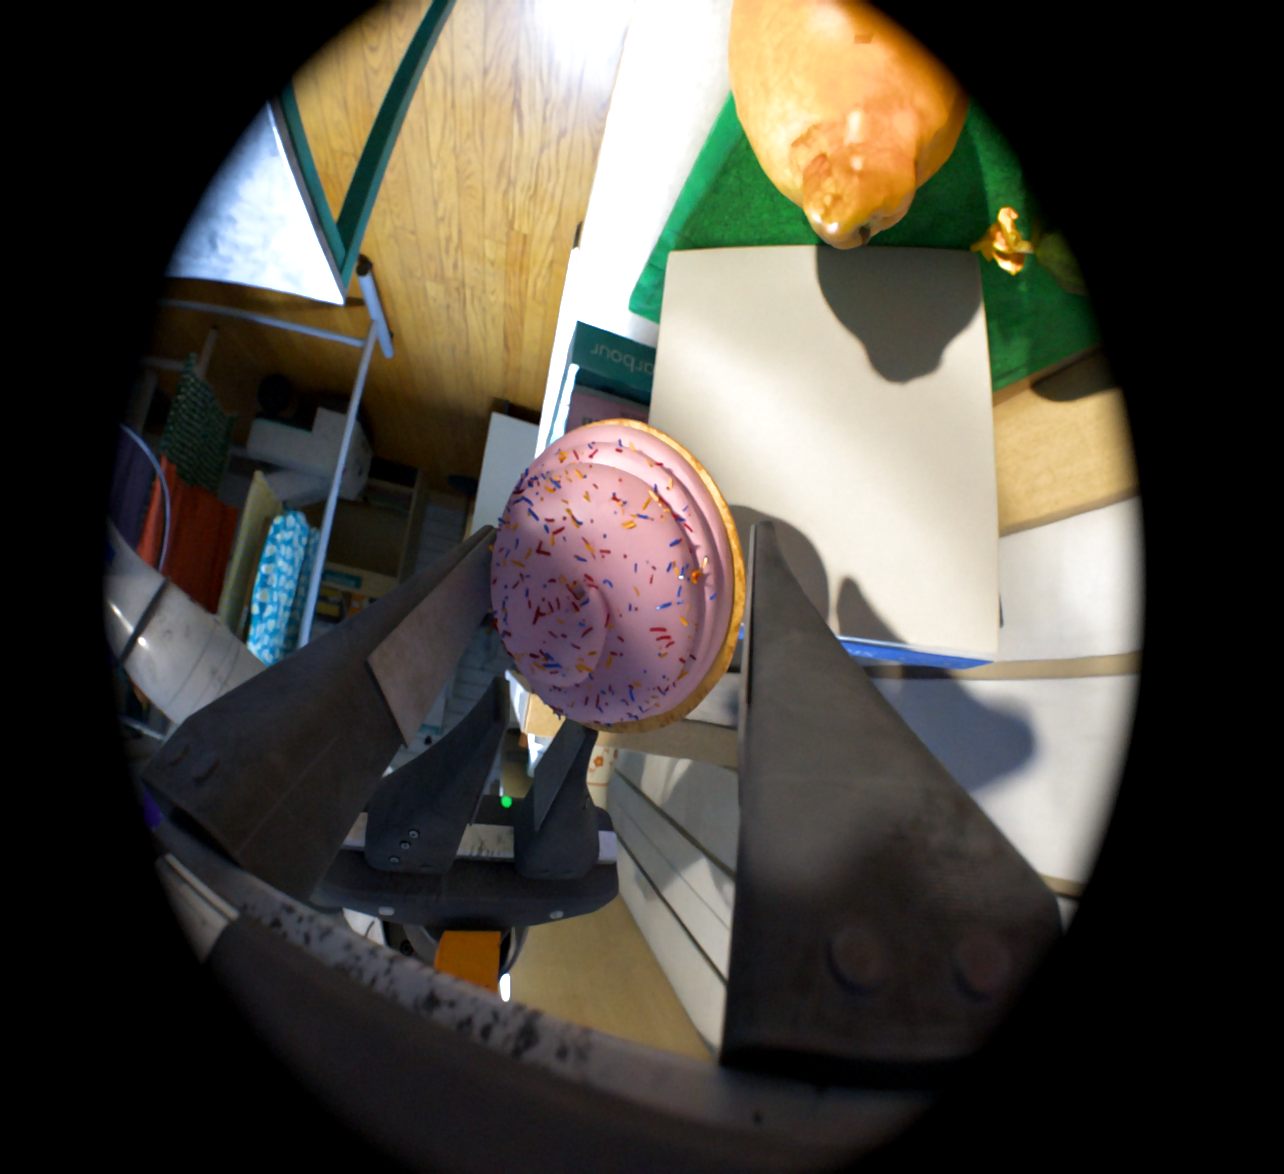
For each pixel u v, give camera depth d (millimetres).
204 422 1505
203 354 1909
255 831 58
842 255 198
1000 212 160
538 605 88
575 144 1078
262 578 1317
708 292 213
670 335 214
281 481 2417
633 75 159
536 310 1663
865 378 186
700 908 596
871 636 169
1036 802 231
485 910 168
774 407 195
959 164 152
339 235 485
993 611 158
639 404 482
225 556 1657
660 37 145
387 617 86
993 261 185
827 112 95
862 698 54
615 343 461
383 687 80
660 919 711
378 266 1546
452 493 3746
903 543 171
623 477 86
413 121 1052
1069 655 226
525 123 1042
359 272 1486
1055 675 242
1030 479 249
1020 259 165
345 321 1859
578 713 97
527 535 86
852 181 97
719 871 566
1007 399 271
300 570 1566
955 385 175
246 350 2137
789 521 185
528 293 1590
